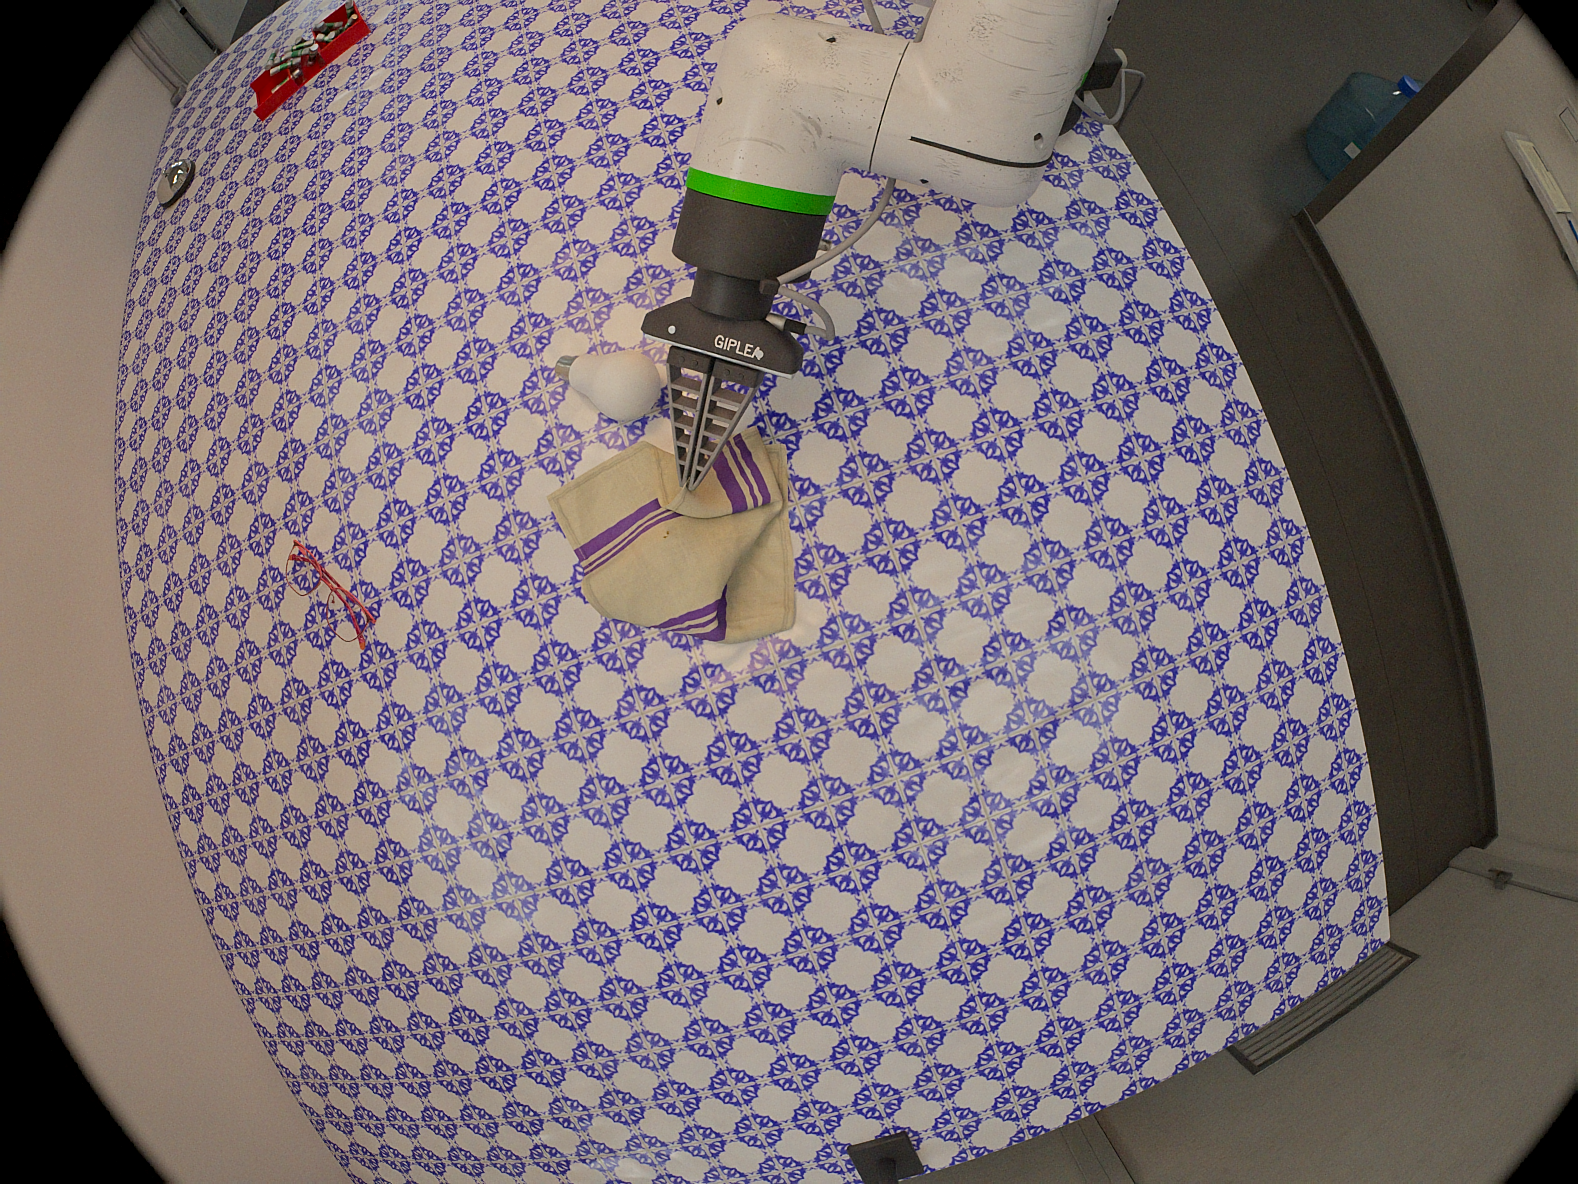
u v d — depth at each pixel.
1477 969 1.023
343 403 0.696
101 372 0.657
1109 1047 0.648
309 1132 0.606
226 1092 0.501
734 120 0.450
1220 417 0.699
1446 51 1.742
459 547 0.684
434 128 0.725
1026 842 0.666
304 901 0.653
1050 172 0.719
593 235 0.710
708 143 0.468
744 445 0.682
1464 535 1.417
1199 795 0.670
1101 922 0.660
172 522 0.685
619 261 0.707
